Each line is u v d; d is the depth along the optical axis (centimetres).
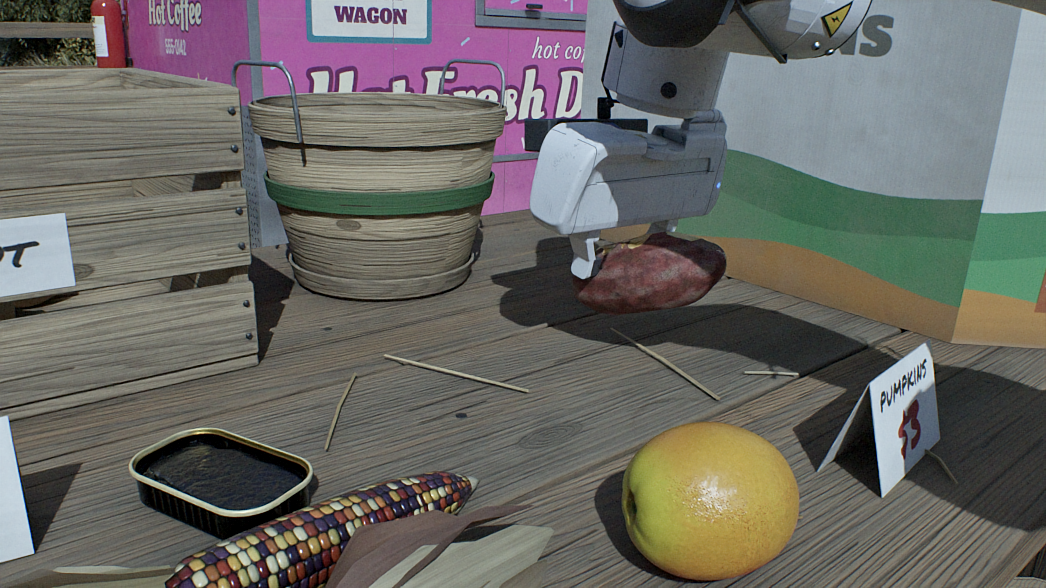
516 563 35.1
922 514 45.6
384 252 75.8
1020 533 44.0
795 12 45.3
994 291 70.7
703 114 64.3
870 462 51.3
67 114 49.2
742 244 89.0
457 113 72.4
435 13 329.9
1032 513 45.8
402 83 329.1
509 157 375.8
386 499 39.4
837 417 57.5
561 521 44.0
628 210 61.0
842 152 77.4
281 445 51.0
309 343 67.8
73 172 50.3
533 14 360.3
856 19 48.3
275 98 84.2
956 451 53.0
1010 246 69.1
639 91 56.4
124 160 52.1
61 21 1037.1
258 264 90.2
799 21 46.1
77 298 73.2
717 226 91.2
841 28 48.3
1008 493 47.9
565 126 57.3
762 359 67.8
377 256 75.9
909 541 43.0
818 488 48.1
